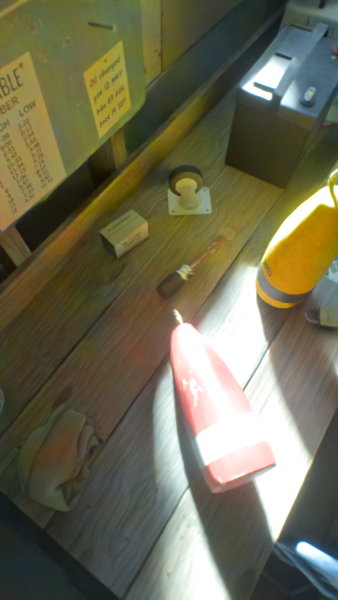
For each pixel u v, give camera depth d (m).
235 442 0.485
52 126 0.528
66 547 0.537
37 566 0.707
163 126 0.812
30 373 0.649
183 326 0.633
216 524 0.552
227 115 0.957
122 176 0.756
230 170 0.872
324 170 0.876
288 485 0.577
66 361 0.661
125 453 0.594
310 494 1.349
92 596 0.753
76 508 0.559
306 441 0.606
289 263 0.578
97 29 0.504
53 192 0.761
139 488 0.572
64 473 0.540
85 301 0.713
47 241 0.672
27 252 0.652
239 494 0.571
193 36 0.897
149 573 0.525
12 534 0.755
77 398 0.632
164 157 0.875
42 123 0.508
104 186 0.733
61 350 0.669
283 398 0.637
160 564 0.530
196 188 0.771
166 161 0.881
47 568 0.727
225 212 0.816
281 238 0.575
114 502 0.564
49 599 0.631
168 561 0.531
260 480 0.580
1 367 0.653
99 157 0.759
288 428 0.615
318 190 0.847
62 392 0.636
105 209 0.769
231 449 0.484
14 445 0.598
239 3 1.005
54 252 0.692
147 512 0.558
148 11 0.715
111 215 0.807
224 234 0.790
